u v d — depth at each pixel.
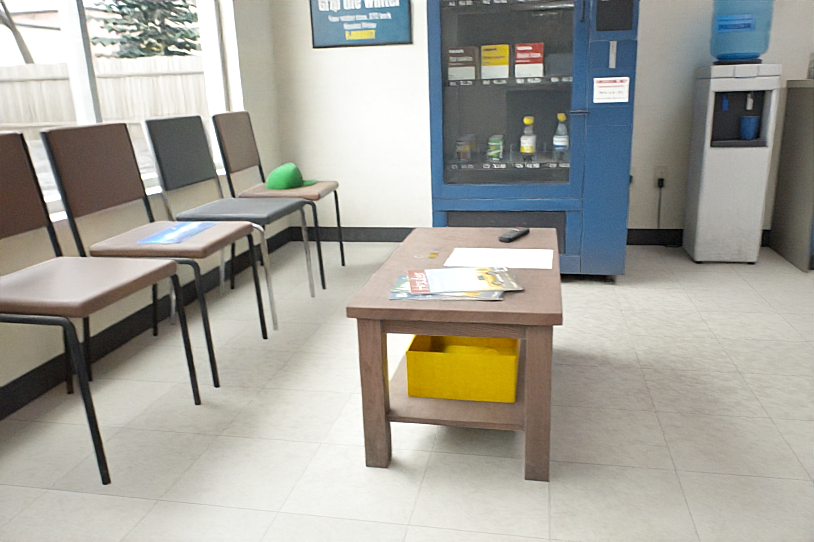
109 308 2.465
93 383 2.210
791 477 1.552
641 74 3.541
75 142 2.117
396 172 3.961
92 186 2.168
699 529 1.385
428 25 2.882
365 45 3.776
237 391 2.110
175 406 2.024
